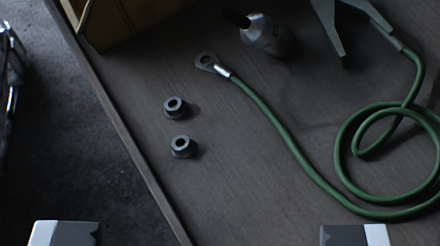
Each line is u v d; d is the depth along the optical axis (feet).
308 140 2.499
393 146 2.426
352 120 2.479
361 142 2.456
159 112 2.669
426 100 2.472
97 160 6.347
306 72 2.614
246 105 2.607
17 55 6.689
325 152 2.467
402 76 2.529
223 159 2.535
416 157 2.394
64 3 2.823
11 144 6.578
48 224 0.820
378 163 2.412
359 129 2.434
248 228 2.408
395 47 2.548
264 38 2.573
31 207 6.283
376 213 2.321
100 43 2.807
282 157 2.492
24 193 6.356
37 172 6.420
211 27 2.783
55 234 0.807
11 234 6.211
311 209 2.392
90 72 2.768
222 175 2.510
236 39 2.736
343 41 2.637
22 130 6.643
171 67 2.742
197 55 2.732
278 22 2.620
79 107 6.622
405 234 2.293
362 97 2.526
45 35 7.060
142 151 2.614
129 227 6.013
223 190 2.485
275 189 2.447
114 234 6.014
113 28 2.790
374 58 2.582
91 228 0.815
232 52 2.715
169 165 2.568
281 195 2.434
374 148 2.418
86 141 6.452
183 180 2.532
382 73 2.550
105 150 6.373
